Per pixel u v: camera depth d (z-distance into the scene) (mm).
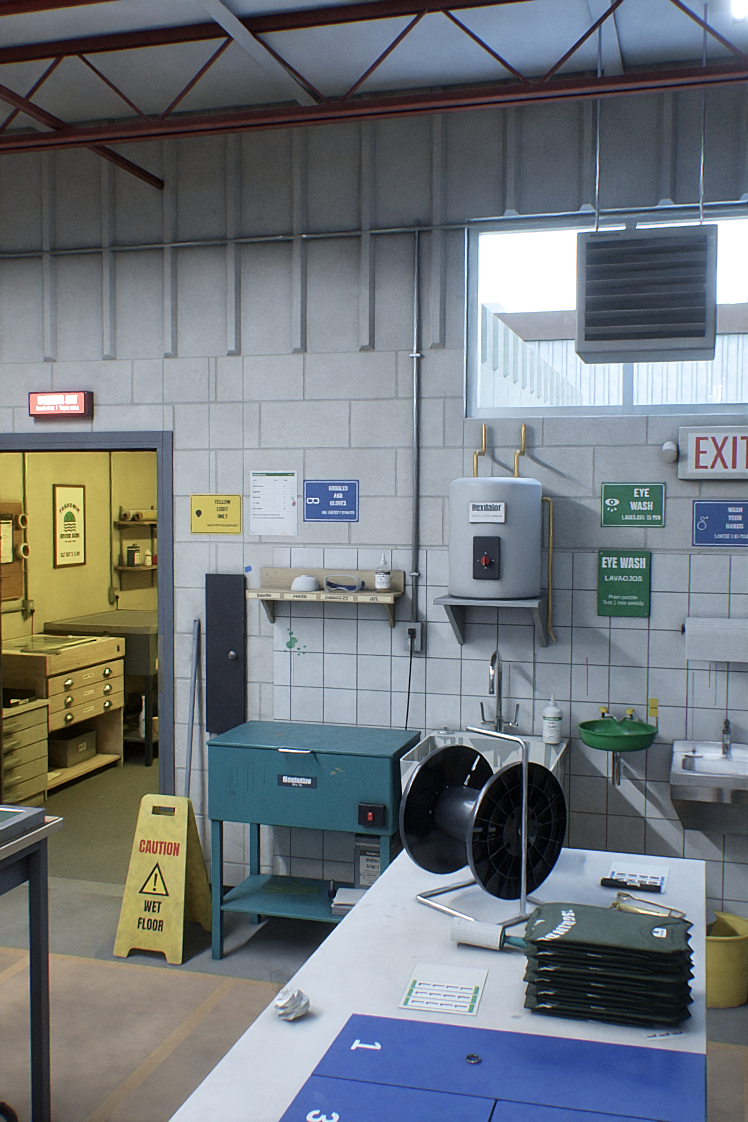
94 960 4431
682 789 4086
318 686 4835
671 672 4418
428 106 3745
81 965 4385
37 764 6625
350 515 4756
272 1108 1689
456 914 2462
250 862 4812
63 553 8249
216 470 4921
